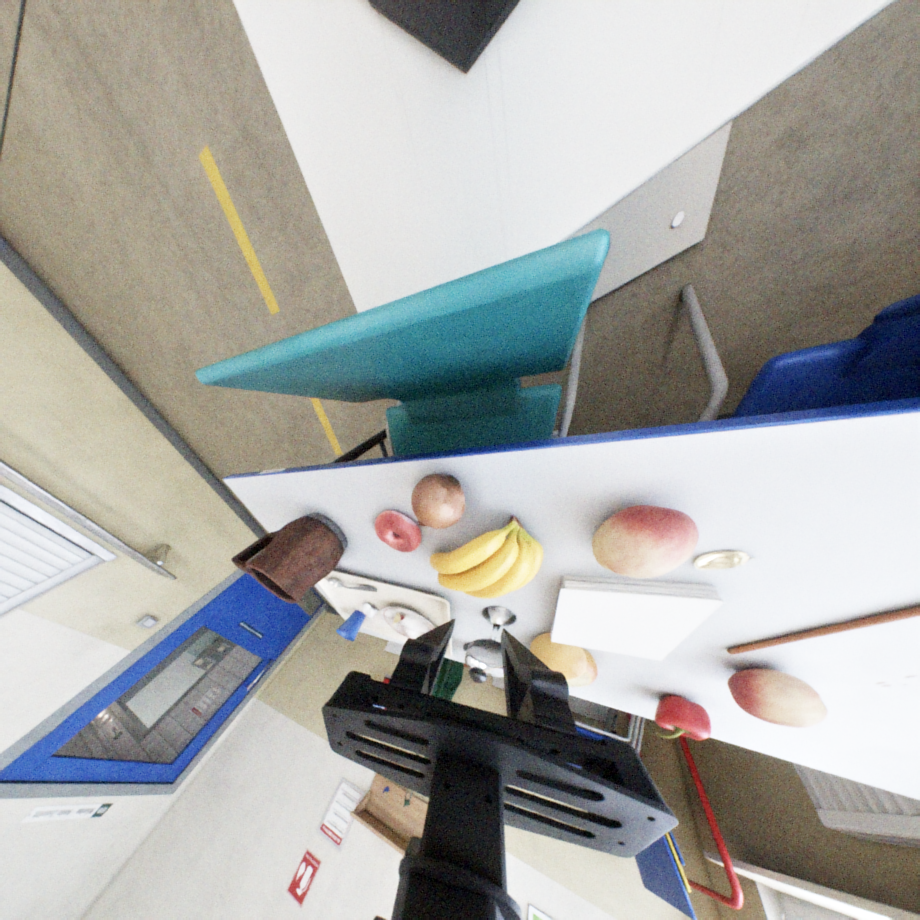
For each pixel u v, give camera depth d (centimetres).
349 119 20.2
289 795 175.3
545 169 18.6
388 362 22.0
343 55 18.3
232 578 202.1
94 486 132.7
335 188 23.1
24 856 130.3
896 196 38.2
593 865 123.9
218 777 195.1
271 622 242.3
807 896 75.9
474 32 15.7
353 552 53.7
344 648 260.8
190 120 59.5
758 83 14.3
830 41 13.0
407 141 19.9
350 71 18.6
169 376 124.2
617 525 22.6
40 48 60.1
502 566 28.8
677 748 147.3
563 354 23.8
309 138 21.6
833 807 70.3
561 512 28.4
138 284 94.8
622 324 57.6
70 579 132.9
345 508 43.2
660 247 48.1
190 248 79.4
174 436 157.7
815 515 20.1
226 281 82.5
